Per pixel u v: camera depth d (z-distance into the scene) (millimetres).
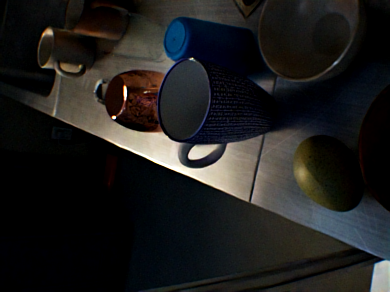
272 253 1561
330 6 413
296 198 448
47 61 824
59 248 2008
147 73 567
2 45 1439
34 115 2240
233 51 482
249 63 499
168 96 452
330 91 425
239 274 734
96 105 805
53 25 1537
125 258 2293
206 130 396
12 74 1478
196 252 1880
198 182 1902
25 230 1936
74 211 2375
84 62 813
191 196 1932
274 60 425
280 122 471
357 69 402
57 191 2425
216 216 1801
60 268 2033
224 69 413
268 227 1586
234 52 483
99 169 2456
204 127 392
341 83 415
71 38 788
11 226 1942
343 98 413
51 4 1513
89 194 2563
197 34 452
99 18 694
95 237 2129
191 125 466
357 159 397
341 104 414
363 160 325
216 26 476
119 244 2235
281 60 430
